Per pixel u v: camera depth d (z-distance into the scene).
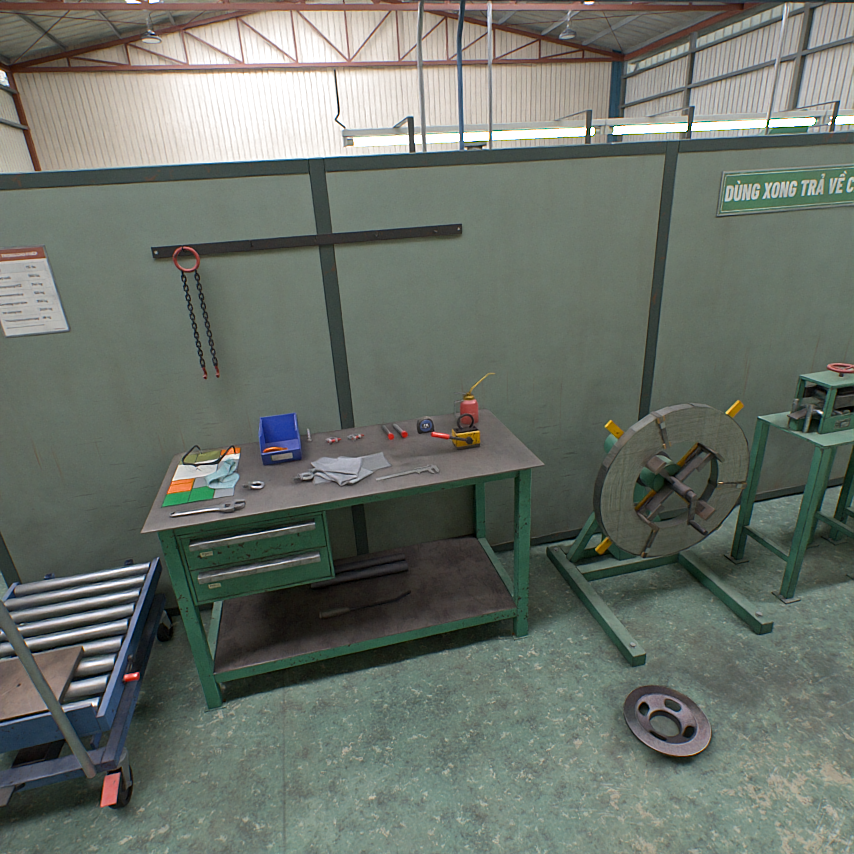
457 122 12.728
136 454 2.270
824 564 2.675
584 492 2.888
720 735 1.888
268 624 2.281
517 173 2.211
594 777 1.780
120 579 2.258
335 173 2.057
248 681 2.228
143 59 10.969
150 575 2.283
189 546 1.805
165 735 2.021
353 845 1.636
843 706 1.961
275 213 2.060
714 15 10.240
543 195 2.267
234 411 2.299
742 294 2.666
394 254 2.215
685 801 1.694
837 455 3.224
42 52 10.568
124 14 9.883
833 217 2.626
